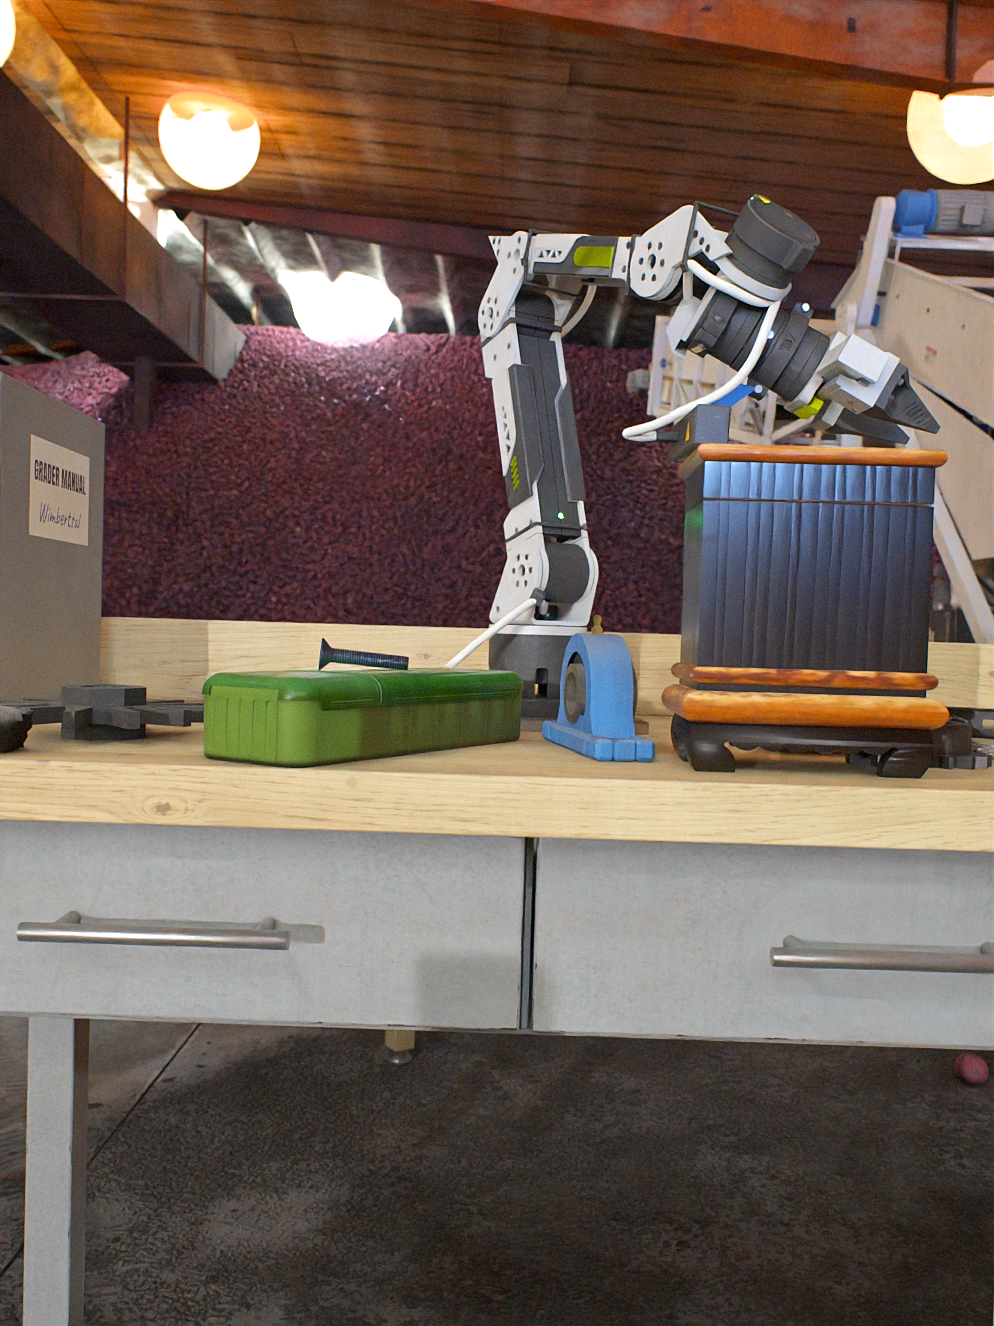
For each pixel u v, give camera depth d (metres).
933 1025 0.784
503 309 1.154
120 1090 2.520
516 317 1.159
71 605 1.198
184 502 13.410
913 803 0.740
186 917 0.788
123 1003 0.790
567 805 0.743
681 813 0.742
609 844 0.783
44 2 10.309
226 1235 1.940
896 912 0.782
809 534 0.788
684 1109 2.511
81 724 0.839
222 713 0.767
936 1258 1.936
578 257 1.051
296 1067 2.681
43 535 1.121
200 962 0.789
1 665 1.038
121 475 14.003
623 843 0.783
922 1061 2.845
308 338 17.810
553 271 1.085
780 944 0.784
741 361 0.933
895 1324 1.745
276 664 1.326
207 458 14.383
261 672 0.800
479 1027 0.788
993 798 0.739
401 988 0.788
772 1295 1.812
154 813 0.746
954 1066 2.737
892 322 6.676
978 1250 1.965
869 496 0.787
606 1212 2.055
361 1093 2.544
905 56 8.835
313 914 0.787
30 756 0.766
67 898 0.789
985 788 0.752
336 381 16.584
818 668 0.791
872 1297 1.815
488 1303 1.767
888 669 0.790
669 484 14.170
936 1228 2.035
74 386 16.578
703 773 0.786
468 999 0.787
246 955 0.788
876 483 0.787
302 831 0.785
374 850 0.785
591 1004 0.786
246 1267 1.845
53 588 1.150
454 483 14.060
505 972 0.786
